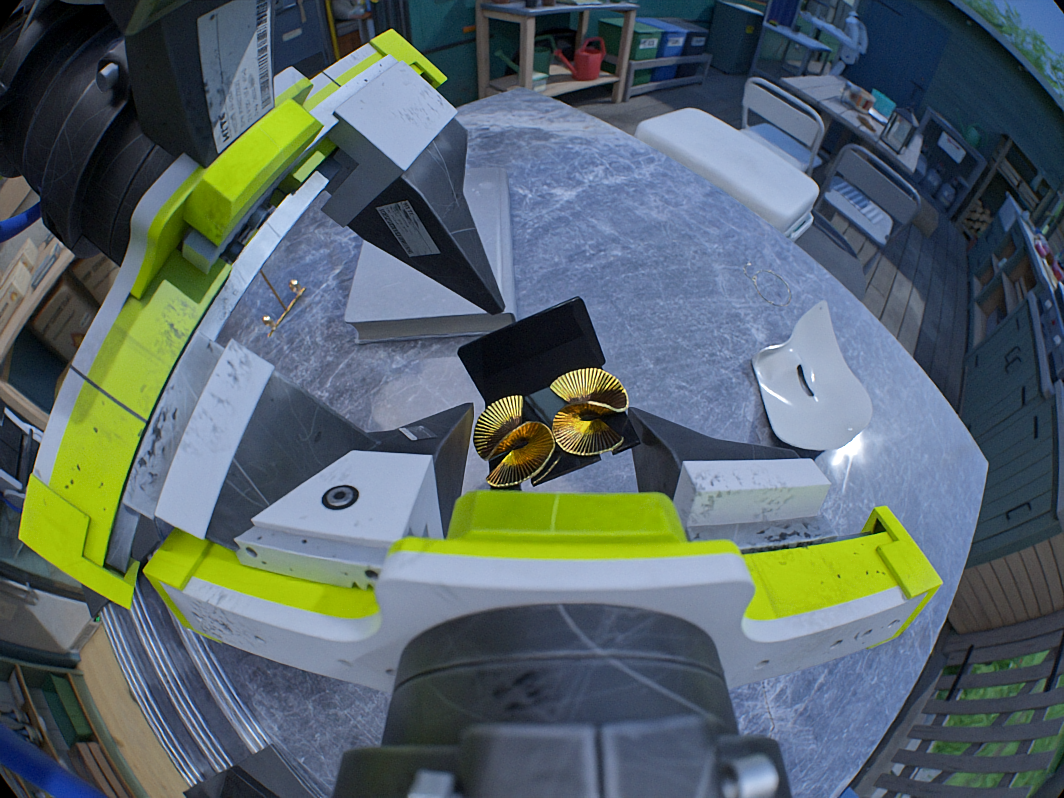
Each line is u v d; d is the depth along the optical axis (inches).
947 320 68.99
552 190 20.34
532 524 2.27
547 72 82.98
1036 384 30.24
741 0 102.55
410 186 4.10
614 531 2.23
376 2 53.83
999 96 42.88
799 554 3.09
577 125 23.95
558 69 87.93
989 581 27.96
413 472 3.43
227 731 8.65
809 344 16.08
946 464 14.24
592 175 21.16
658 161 22.38
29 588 16.52
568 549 2.21
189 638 9.59
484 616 1.98
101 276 25.76
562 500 2.47
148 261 2.10
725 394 15.41
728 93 110.10
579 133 23.41
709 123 29.60
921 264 77.56
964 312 71.88
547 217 19.31
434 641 1.98
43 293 15.06
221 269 2.85
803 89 54.02
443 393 14.99
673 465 3.92
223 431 2.53
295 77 2.51
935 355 63.22
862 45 80.28
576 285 17.40
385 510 2.98
